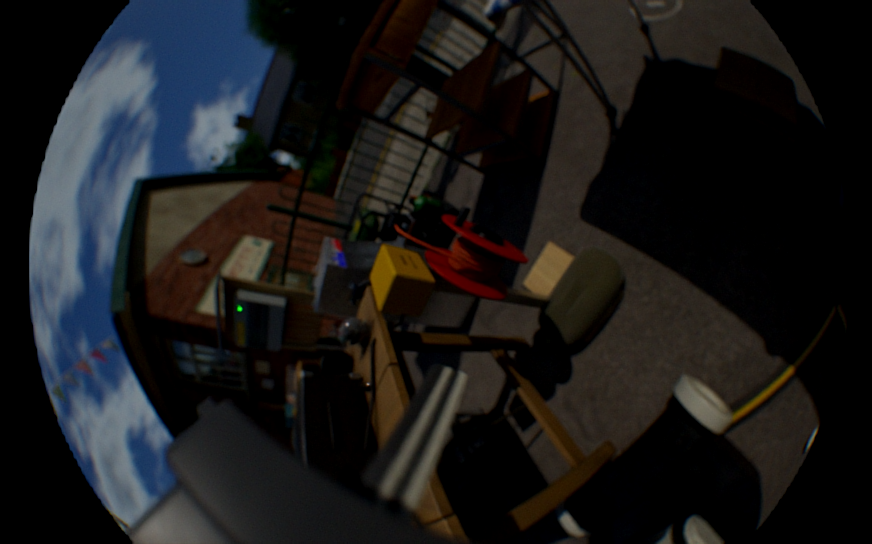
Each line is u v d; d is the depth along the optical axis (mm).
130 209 2160
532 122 1150
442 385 84
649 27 593
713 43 345
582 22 939
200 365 2278
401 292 481
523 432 917
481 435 1091
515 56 909
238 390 2717
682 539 153
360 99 968
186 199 3686
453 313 1327
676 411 376
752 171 356
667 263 608
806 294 187
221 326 1810
